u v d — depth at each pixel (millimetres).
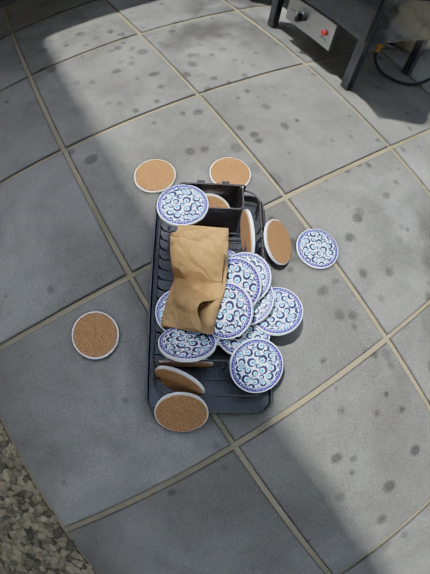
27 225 889
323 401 798
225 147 1020
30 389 751
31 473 682
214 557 652
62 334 803
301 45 1251
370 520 698
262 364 733
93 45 1168
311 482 730
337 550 668
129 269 879
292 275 899
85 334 800
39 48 1160
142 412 760
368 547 670
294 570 646
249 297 713
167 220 773
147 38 1198
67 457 707
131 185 953
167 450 736
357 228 963
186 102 1075
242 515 694
